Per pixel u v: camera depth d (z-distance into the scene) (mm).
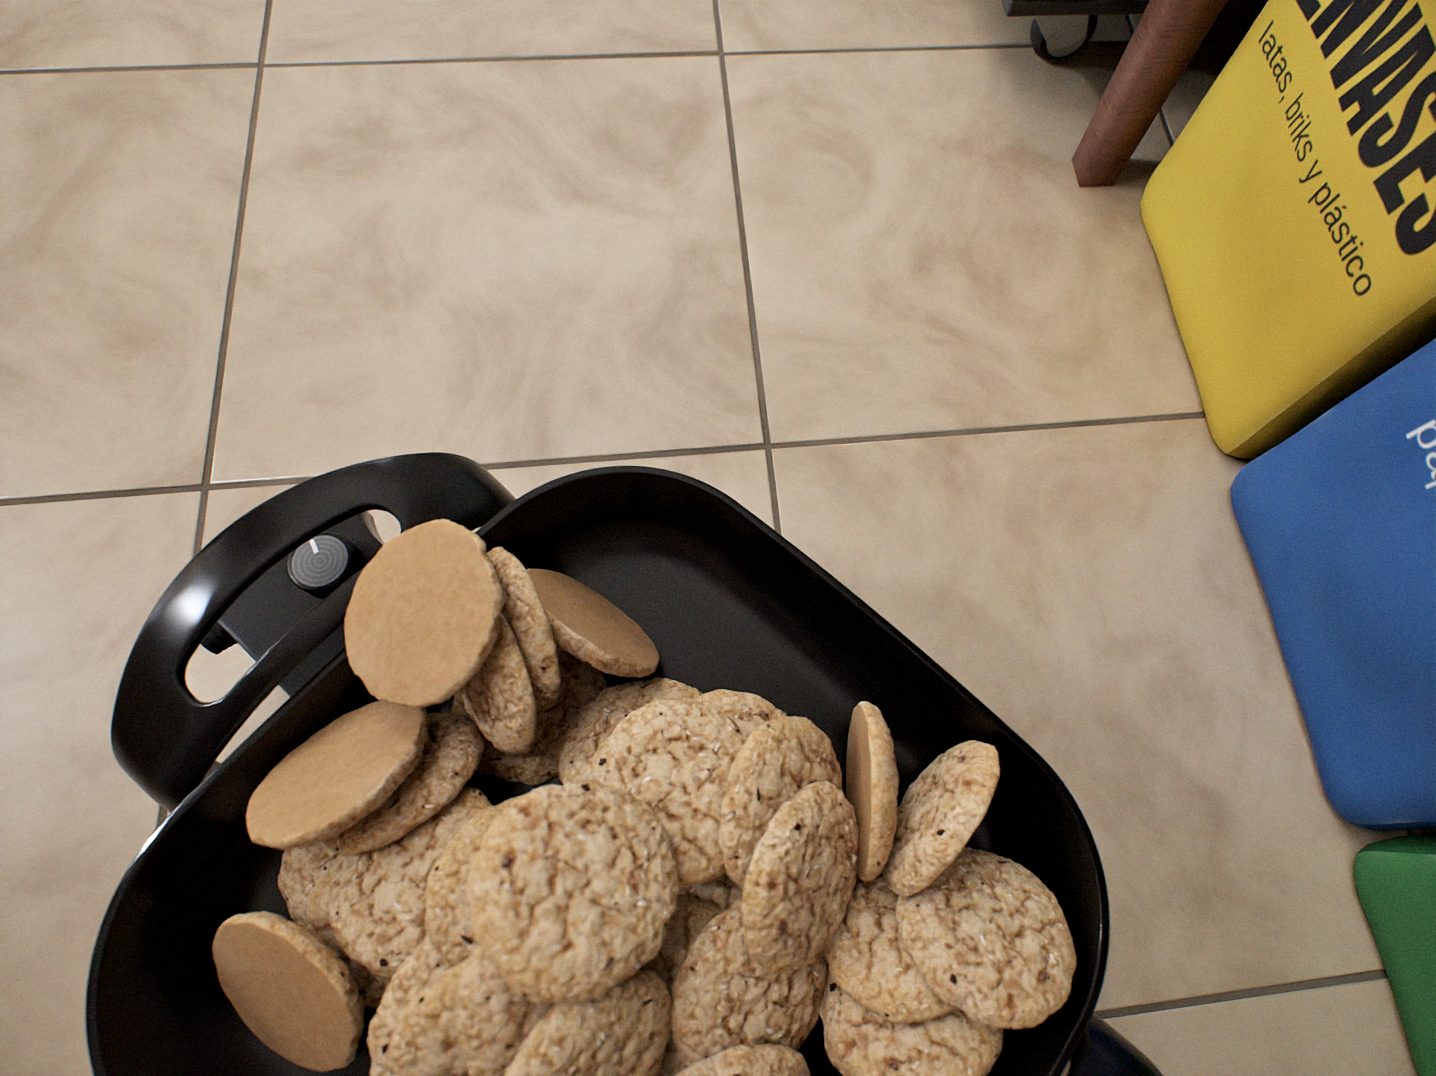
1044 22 580
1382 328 385
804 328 527
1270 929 423
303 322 505
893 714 377
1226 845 436
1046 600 476
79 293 501
